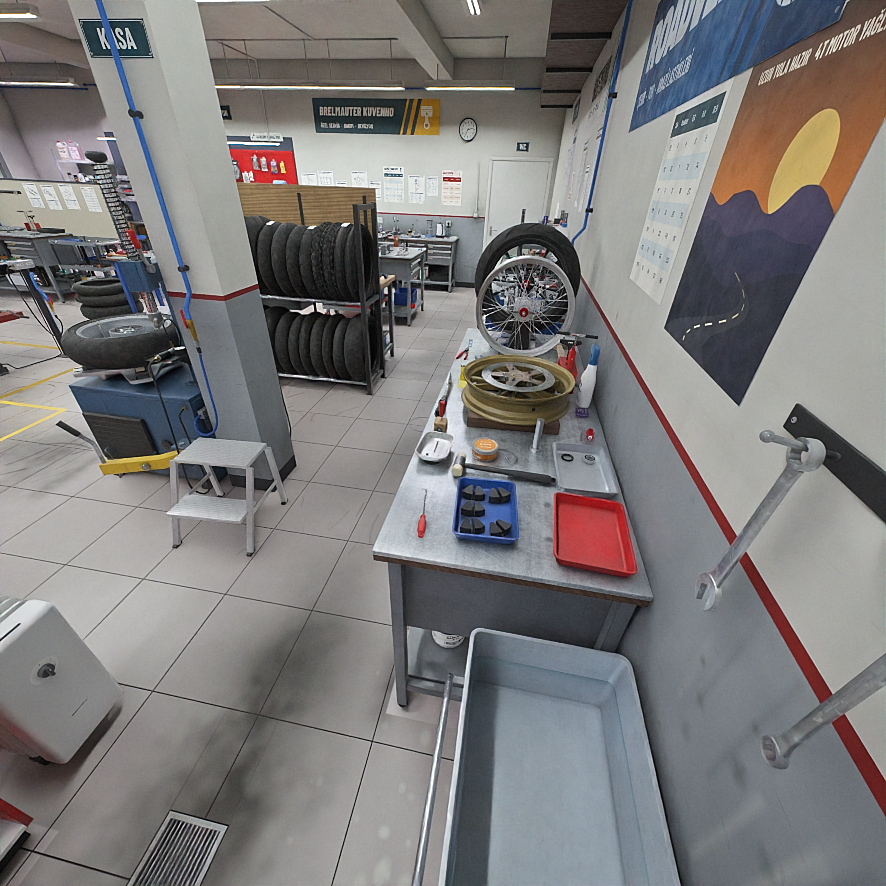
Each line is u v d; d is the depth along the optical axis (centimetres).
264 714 152.4
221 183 183.2
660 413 106.0
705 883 65.4
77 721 133.7
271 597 194.5
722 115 93.0
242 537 226.4
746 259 75.1
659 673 88.9
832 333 53.2
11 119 814.0
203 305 197.1
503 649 105.8
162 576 203.1
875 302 47.6
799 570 53.6
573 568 101.6
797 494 55.6
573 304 193.7
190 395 231.4
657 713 87.7
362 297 332.3
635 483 117.9
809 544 52.5
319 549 220.5
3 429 312.8
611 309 173.2
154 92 153.2
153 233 182.4
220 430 239.3
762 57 78.8
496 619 126.9
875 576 43.4
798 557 54.1
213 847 122.4
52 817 127.3
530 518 116.4
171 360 217.5
